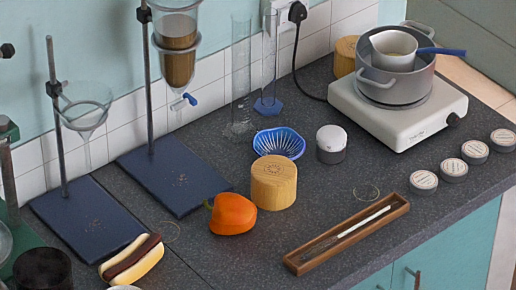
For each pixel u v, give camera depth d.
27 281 2.313
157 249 2.500
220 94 2.867
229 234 2.578
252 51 2.862
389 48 2.835
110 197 2.654
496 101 4.235
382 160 2.766
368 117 2.783
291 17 2.815
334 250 2.544
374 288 2.665
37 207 2.629
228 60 2.826
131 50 2.631
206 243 2.576
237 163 2.754
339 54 2.931
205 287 2.487
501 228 2.898
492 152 2.788
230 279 2.504
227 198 2.565
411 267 2.720
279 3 2.784
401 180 2.719
